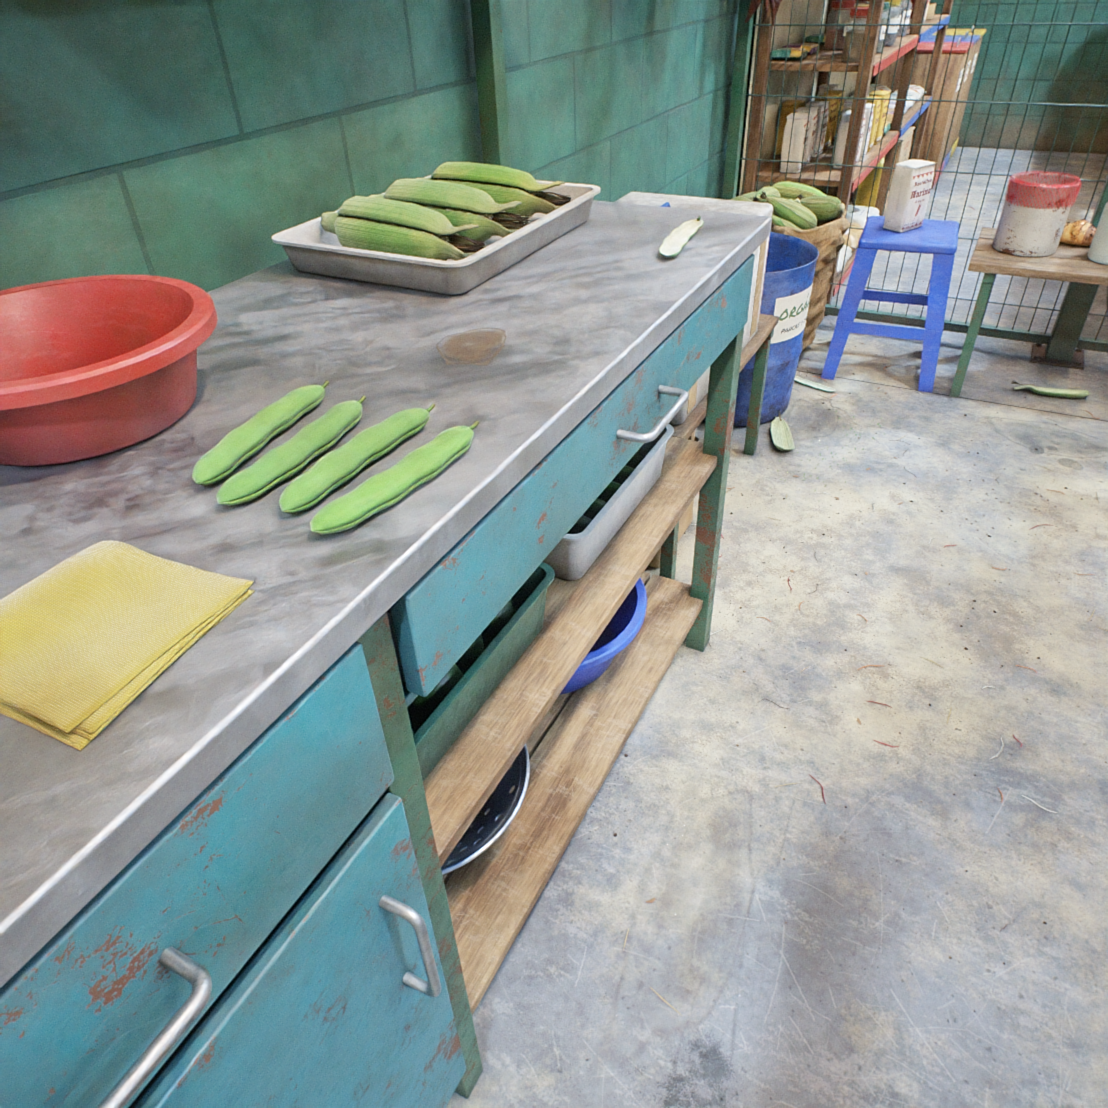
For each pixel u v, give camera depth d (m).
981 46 5.190
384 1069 0.753
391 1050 0.756
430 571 0.603
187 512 0.609
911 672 1.627
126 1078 0.398
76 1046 0.410
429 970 0.692
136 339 0.809
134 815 0.399
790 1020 1.113
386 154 1.339
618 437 0.869
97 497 0.630
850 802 1.388
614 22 1.911
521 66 1.619
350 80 1.229
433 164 1.453
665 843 1.336
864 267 2.504
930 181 2.446
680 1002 1.136
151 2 0.934
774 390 2.408
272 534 0.582
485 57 1.438
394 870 0.669
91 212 0.933
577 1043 1.098
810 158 3.180
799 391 2.649
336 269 1.024
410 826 0.709
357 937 0.642
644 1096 1.045
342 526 0.570
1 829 0.390
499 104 1.484
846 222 2.570
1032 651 1.663
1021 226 2.325
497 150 1.524
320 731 0.526
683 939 1.207
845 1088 1.045
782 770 1.446
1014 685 1.590
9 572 0.556
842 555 1.941
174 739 0.431
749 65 2.854
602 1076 1.065
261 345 0.868
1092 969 1.155
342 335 0.883
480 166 1.175
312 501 0.598
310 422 0.720
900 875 1.278
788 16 3.016
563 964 1.183
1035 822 1.346
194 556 0.564
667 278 0.997
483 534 0.657
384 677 0.608
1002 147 5.426
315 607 0.515
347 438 0.694
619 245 1.113
